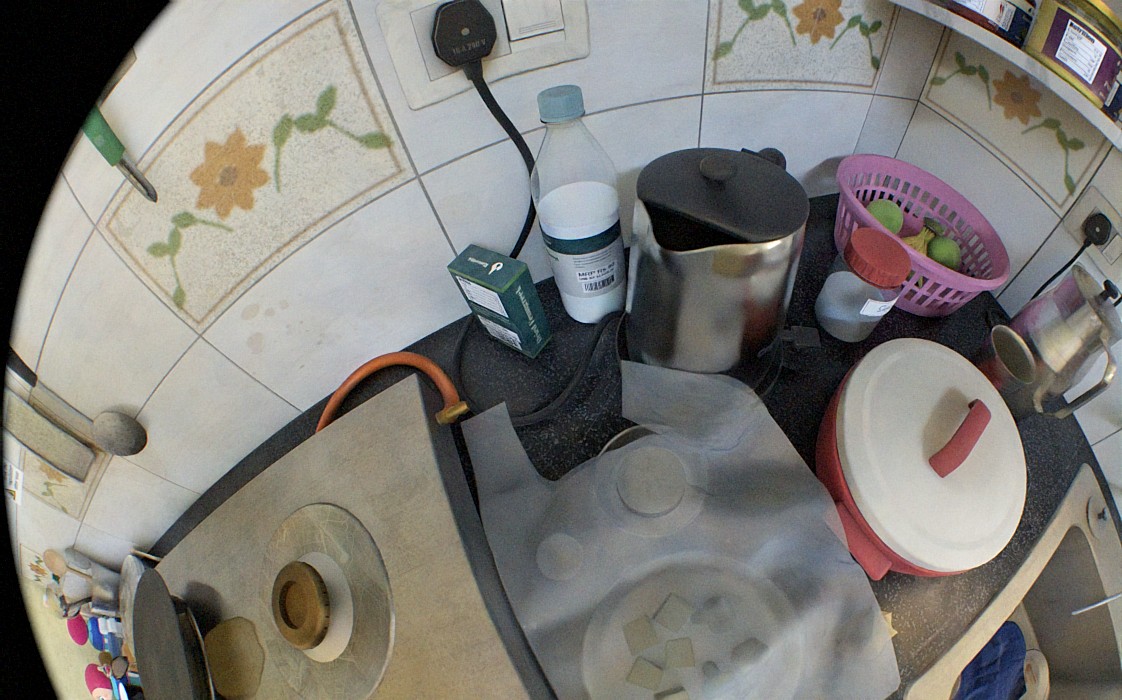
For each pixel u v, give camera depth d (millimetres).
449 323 442
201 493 347
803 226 227
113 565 211
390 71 167
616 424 392
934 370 309
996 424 288
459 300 421
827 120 399
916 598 321
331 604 236
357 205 252
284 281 257
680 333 292
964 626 304
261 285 240
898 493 270
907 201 490
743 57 284
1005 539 254
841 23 252
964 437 254
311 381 374
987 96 279
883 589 326
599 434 388
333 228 254
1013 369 340
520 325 368
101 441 137
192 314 193
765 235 211
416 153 246
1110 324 213
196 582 230
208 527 257
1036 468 367
